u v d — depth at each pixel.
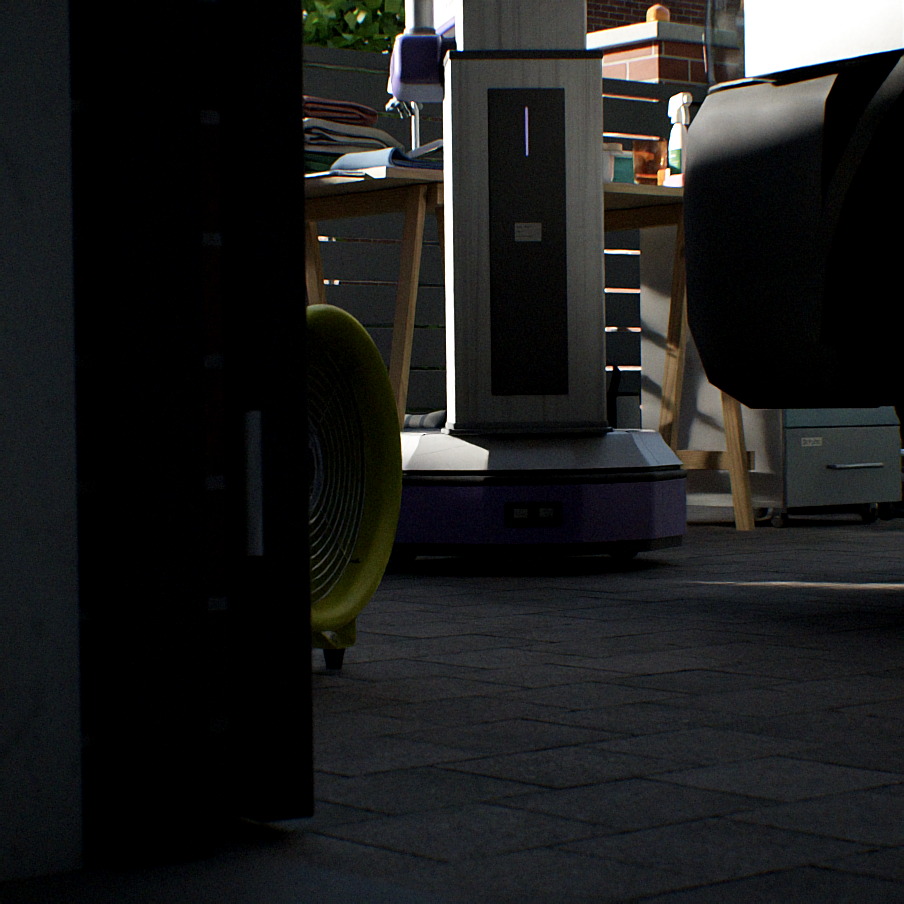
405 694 2.391
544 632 3.014
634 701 2.310
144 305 1.487
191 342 1.510
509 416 4.001
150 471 1.490
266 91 1.587
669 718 2.182
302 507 1.605
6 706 1.459
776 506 5.347
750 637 2.921
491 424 3.996
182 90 1.504
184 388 1.507
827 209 3.004
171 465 1.501
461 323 3.993
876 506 5.603
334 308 2.486
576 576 3.981
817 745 2.001
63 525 1.484
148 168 1.488
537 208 3.995
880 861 1.495
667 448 4.201
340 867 1.500
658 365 5.633
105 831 1.501
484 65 3.987
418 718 2.208
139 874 1.472
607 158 5.016
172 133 1.500
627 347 7.663
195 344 1.512
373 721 2.188
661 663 2.640
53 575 1.480
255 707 1.595
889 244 3.059
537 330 3.999
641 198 5.111
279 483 1.595
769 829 1.613
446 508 4.002
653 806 1.710
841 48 3.014
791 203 3.093
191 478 1.511
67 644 1.486
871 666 2.584
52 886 1.439
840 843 1.559
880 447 5.531
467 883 1.442
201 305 1.515
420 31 4.172
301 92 1.601
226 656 1.565
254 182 1.583
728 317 3.214
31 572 1.470
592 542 3.994
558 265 3.999
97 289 1.494
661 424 5.171
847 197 2.984
